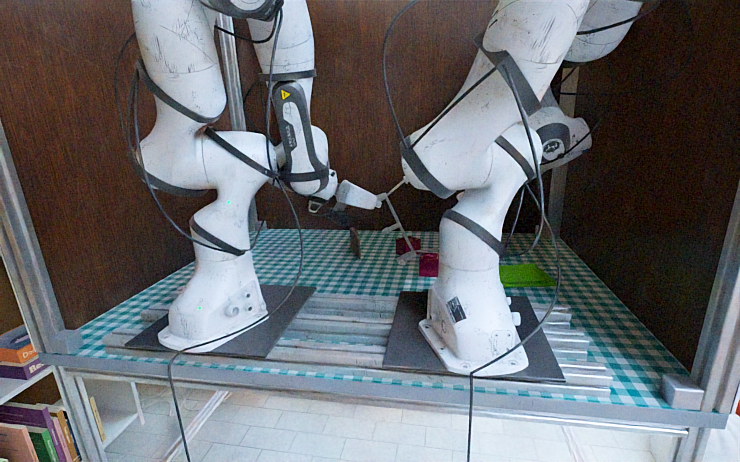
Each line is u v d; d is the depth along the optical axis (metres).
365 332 0.777
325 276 1.134
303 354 0.693
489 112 0.534
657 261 0.774
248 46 1.448
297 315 0.829
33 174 0.783
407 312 0.814
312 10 1.371
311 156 0.774
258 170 0.726
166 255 1.167
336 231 1.589
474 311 0.639
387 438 1.446
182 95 0.595
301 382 0.698
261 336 0.741
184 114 0.615
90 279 0.915
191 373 0.738
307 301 0.900
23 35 0.759
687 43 0.692
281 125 0.726
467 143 0.565
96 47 0.918
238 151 0.701
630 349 0.738
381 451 1.391
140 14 0.525
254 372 0.711
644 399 0.610
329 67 1.419
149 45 0.546
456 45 1.324
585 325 0.827
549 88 0.818
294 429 1.503
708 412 0.579
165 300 1.013
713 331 0.566
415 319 0.784
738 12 0.573
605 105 1.038
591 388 0.615
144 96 1.068
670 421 0.594
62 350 0.784
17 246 0.720
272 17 0.595
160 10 0.519
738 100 0.570
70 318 0.867
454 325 0.638
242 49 1.455
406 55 1.361
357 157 1.502
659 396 0.615
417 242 1.273
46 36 0.803
